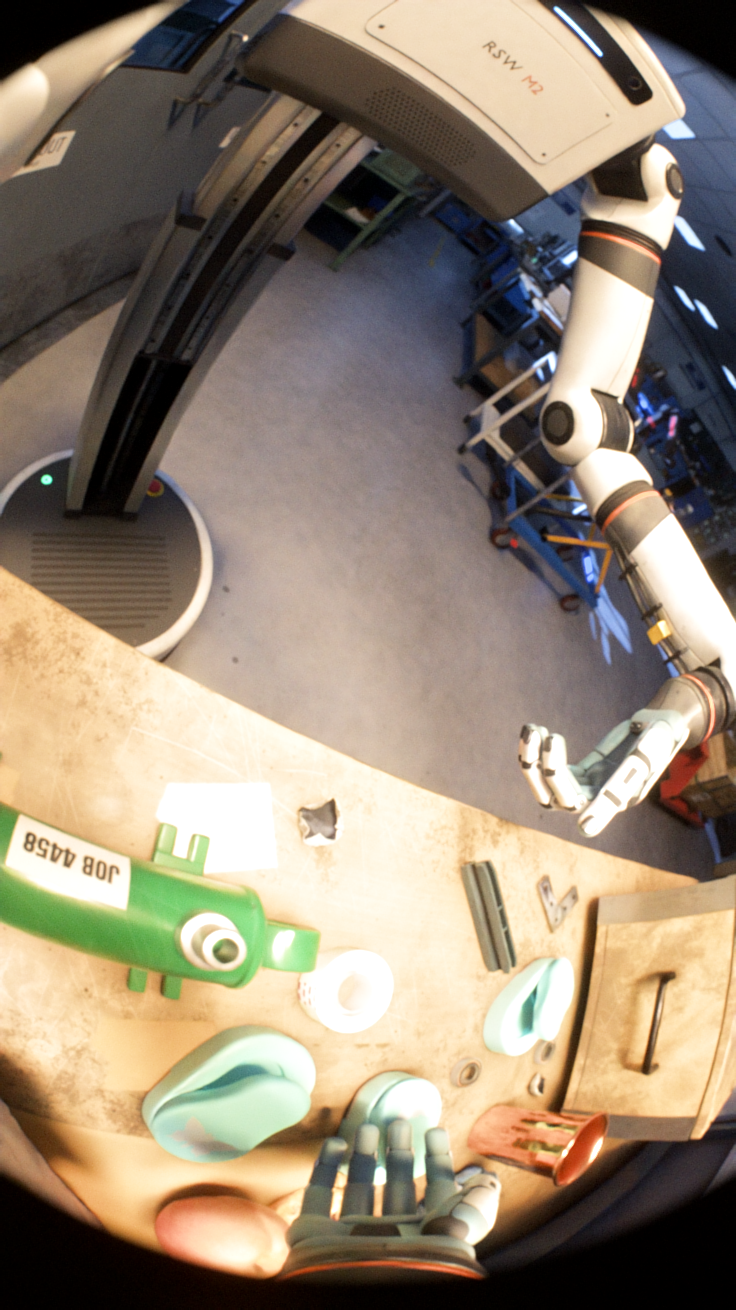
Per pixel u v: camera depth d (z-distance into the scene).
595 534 3.742
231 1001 0.188
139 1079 0.133
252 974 0.153
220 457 1.461
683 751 2.444
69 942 0.120
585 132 0.182
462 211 7.061
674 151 1.826
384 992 0.223
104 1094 0.116
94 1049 0.130
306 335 2.083
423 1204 0.144
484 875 0.303
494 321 4.972
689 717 0.297
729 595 7.822
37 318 1.074
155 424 0.789
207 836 0.217
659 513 0.379
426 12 0.077
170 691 0.241
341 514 1.732
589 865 0.434
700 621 0.343
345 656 1.499
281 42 0.100
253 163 0.316
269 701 1.270
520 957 0.324
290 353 1.934
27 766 0.176
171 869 0.170
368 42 0.108
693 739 0.307
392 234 4.139
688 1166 0.183
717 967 0.249
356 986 0.231
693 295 5.763
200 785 0.232
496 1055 0.266
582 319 0.367
